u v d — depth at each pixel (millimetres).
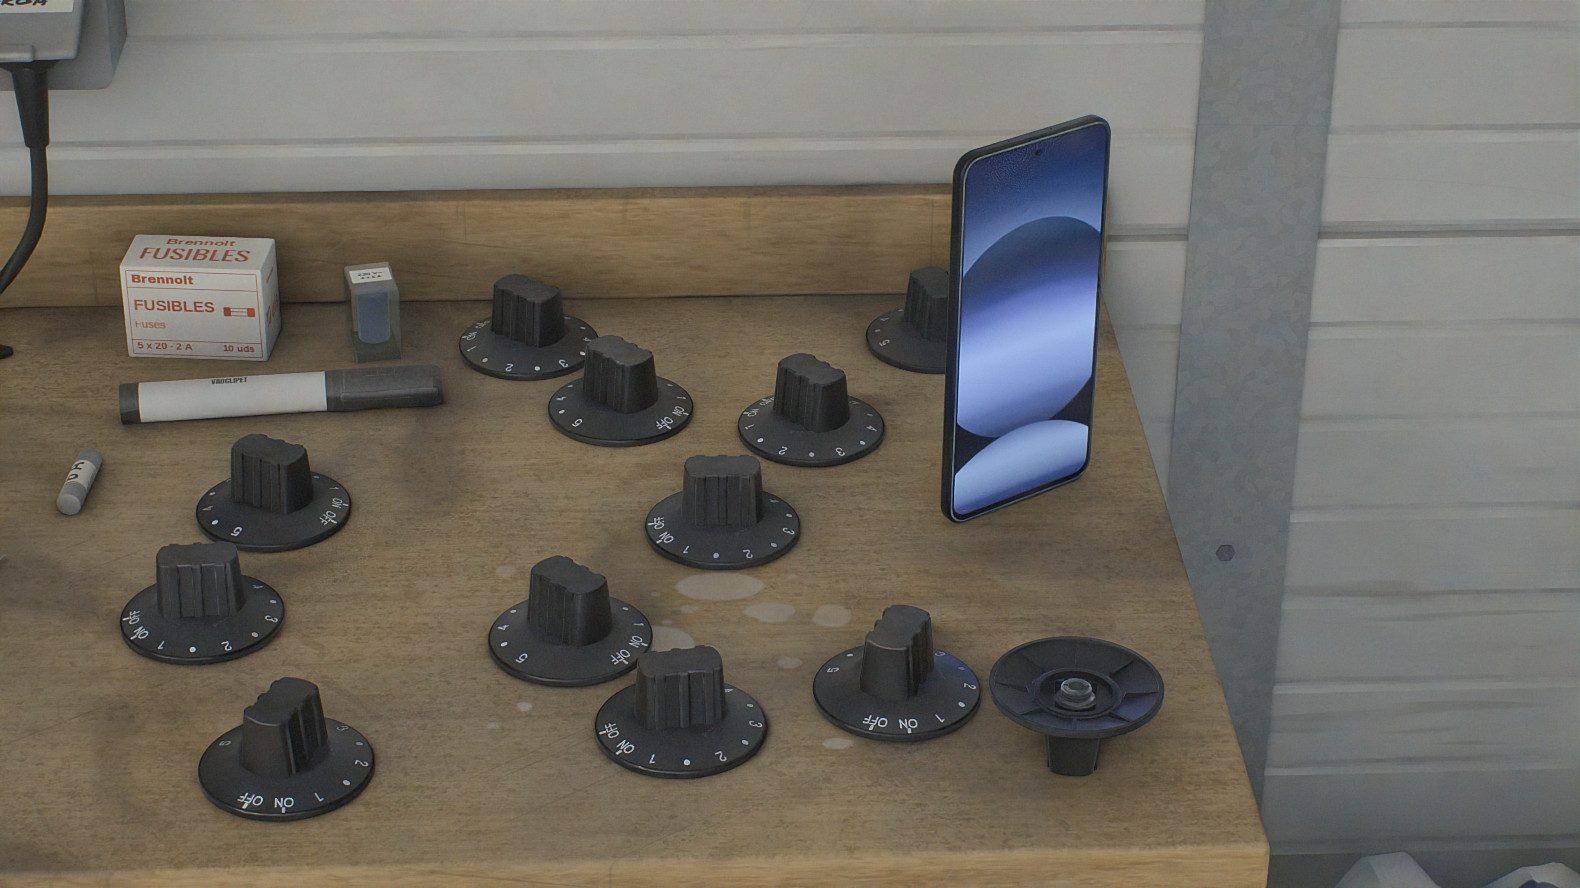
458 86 1434
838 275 1471
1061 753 1142
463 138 1447
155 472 1330
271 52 1421
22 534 1286
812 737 1168
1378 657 1610
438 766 1150
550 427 1366
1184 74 1449
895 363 1415
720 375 1408
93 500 1310
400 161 1450
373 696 1188
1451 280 1508
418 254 1454
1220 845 1114
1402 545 1578
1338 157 1474
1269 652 1603
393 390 1367
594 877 1104
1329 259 1499
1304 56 1446
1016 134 1461
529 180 1458
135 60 1420
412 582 1258
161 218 1439
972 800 1135
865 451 1346
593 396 1372
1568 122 1471
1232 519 1564
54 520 1296
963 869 1111
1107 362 1423
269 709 1126
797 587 1257
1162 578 1266
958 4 1427
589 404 1367
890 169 1465
